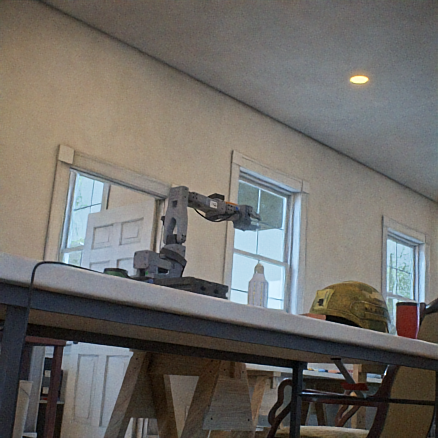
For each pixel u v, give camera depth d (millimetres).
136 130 5082
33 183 4397
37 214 4390
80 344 5532
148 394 2919
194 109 5555
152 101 5234
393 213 7650
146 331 1750
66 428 5405
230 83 5643
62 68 4670
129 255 5347
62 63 4675
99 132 4832
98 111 4848
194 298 1277
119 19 4770
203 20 4705
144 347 2049
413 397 2870
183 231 1579
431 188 7934
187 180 5398
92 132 4788
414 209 8017
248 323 1381
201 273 5381
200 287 1365
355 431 2903
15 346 1080
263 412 4835
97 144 4806
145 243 5240
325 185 6756
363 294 2130
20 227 4291
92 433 5160
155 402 2928
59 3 4614
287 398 5939
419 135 6411
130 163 5001
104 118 4880
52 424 3763
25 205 4336
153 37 4986
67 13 4736
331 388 5860
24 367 4104
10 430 1055
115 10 4656
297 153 6489
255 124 6092
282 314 1455
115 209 5624
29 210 4352
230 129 5842
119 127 4969
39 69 4535
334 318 2323
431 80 5308
